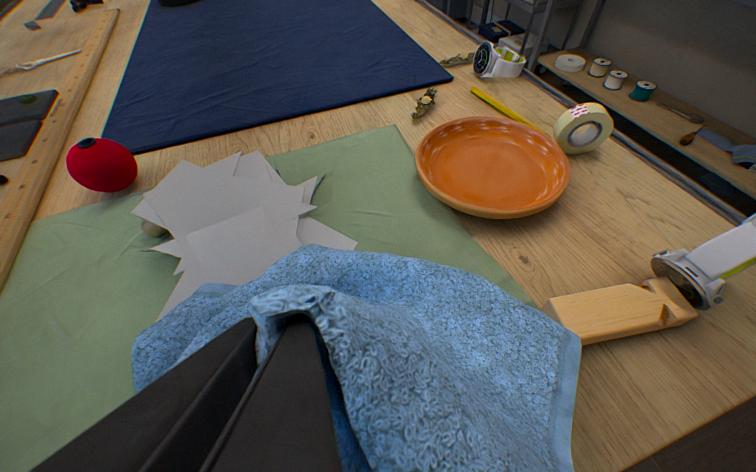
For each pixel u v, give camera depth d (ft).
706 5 4.598
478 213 0.944
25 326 0.863
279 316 0.275
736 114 4.659
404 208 1.069
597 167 1.154
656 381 0.711
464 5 9.001
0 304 0.910
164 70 1.772
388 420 0.267
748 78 4.426
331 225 1.037
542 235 0.976
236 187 0.978
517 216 0.938
